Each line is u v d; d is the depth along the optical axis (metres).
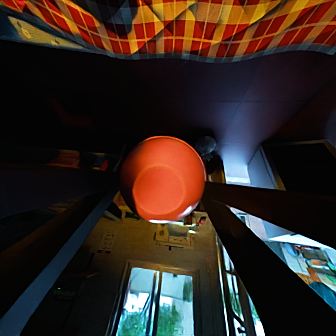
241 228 0.057
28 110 1.374
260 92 0.978
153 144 0.059
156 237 1.183
